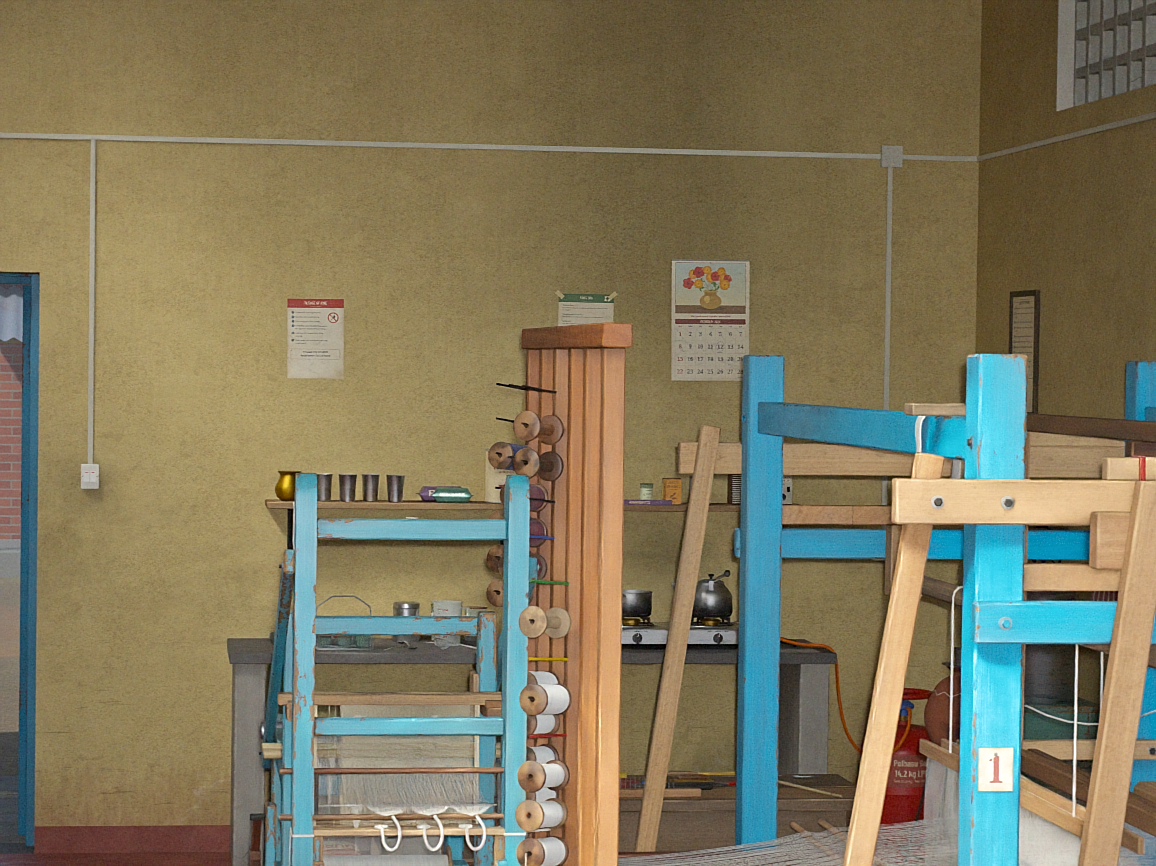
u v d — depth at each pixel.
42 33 10.784
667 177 11.115
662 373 11.134
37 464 10.979
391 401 10.997
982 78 11.239
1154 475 4.935
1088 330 9.898
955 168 11.266
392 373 10.995
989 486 4.896
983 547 4.933
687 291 11.136
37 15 10.780
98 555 10.866
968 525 4.982
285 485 10.786
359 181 10.958
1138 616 3.794
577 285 11.080
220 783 10.951
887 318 11.235
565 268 11.072
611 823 5.429
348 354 10.970
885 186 11.231
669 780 7.620
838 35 11.189
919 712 11.308
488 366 11.043
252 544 10.942
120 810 10.903
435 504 10.809
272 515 10.949
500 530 5.836
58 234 10.813
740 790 6.959
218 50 10.873
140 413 10.872
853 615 11.262
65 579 10.852
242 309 10.912
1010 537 4.939
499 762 10.588
